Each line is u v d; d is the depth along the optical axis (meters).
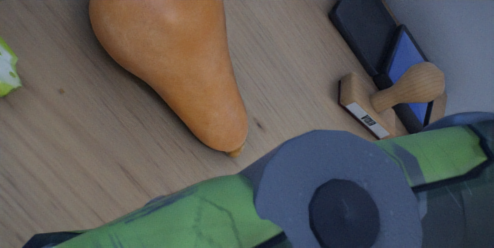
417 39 0.660
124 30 0.270
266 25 0.440
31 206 0.246
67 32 0.295
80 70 0.292
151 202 0.054
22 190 0.246
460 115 0.067
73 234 0.093
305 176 0.052
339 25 0.523
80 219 0.261
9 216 0.237
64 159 0.266
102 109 0.294
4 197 0.239
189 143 0.331
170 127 0.324
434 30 0.647
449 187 0.058
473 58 0.649
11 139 0.251
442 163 0.060
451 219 0.057
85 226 0.261
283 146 0.052
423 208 0.056
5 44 0.252
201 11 0.276
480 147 0.062
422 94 0.452
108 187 0.278
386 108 0.481
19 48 0.271
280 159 0.051
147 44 0.272
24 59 0.271
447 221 0.057
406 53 0.593
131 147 0.298
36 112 0.265
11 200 0.240
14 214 0.239
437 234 0.057
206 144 0.328
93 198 0.270
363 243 0.051
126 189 0.286
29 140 0.257
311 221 0.050
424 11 0.640
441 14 0.635
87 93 0.290
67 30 0.296
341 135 0.055
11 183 0.243
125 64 0.287
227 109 0.311
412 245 0.054
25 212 0.243
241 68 0.396
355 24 0.555
